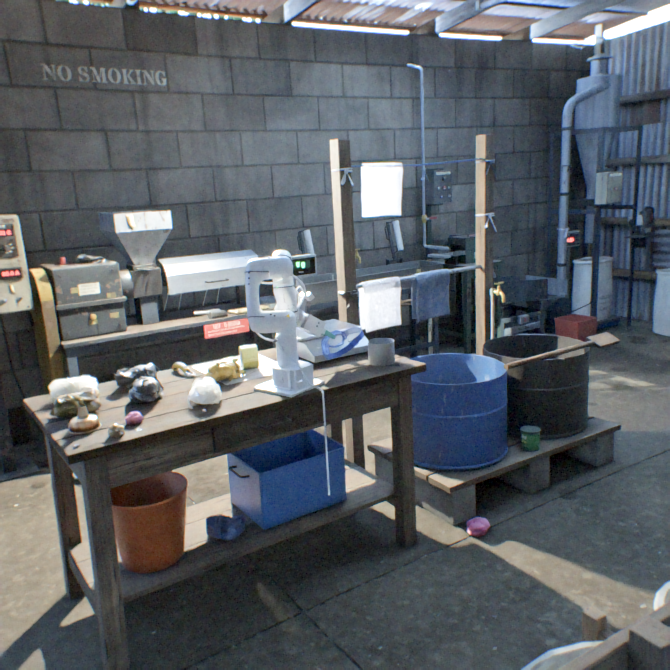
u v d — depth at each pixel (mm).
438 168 5731
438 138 5906
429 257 5654
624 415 4372
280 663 2336
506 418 3332
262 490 2696
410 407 2857
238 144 4909
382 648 2378
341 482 2908
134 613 2649
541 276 6921
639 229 6309
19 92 4125
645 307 6804
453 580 2733
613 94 6091
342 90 5315
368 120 5489
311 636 2455
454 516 3123
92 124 4364
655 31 6331
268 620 2554
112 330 4037
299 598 2669
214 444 2386
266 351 3148
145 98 4513
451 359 3637
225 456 4035
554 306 6336
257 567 2889
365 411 2737
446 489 3079
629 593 2624
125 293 4121
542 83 6477
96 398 2441
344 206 3273
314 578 2790
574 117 6792
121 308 4045
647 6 6455
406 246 5906
